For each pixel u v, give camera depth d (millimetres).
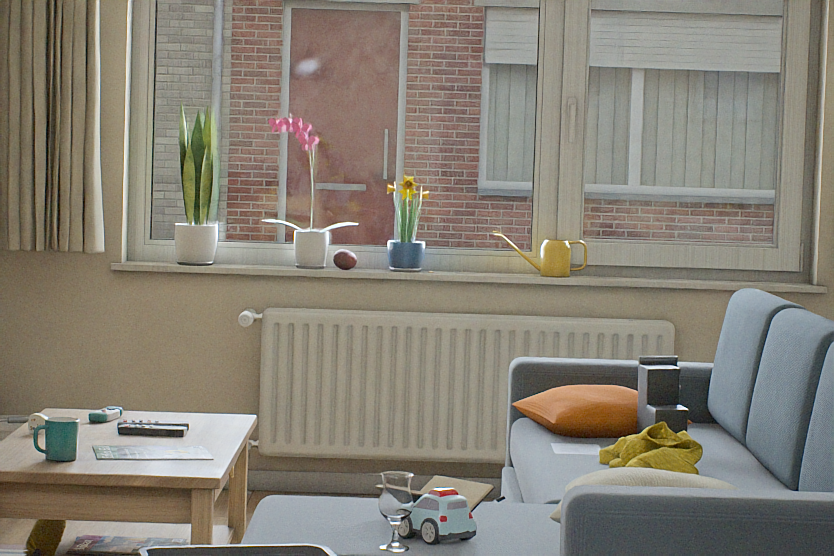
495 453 7178
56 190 7120
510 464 6168
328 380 7162
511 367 6173
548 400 5789
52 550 5384
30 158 7093
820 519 3839
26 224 7111
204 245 7268
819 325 4869
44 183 7124
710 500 3855
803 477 4559
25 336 7290
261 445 7179
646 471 4334
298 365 7159
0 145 7138
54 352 7294
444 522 4137
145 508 4926
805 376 4767
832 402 4370
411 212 7288
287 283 7278
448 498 4158
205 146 7327
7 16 7071
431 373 7160
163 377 7299
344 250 7297
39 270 7276
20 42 7078
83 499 4925
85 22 7059
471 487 4501
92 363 7296
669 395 5564
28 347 7293
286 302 7282
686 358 7294
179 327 7288
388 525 4339
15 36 7070
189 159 7277
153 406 7306
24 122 7084
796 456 4744
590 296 7281
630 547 3841
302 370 7165
